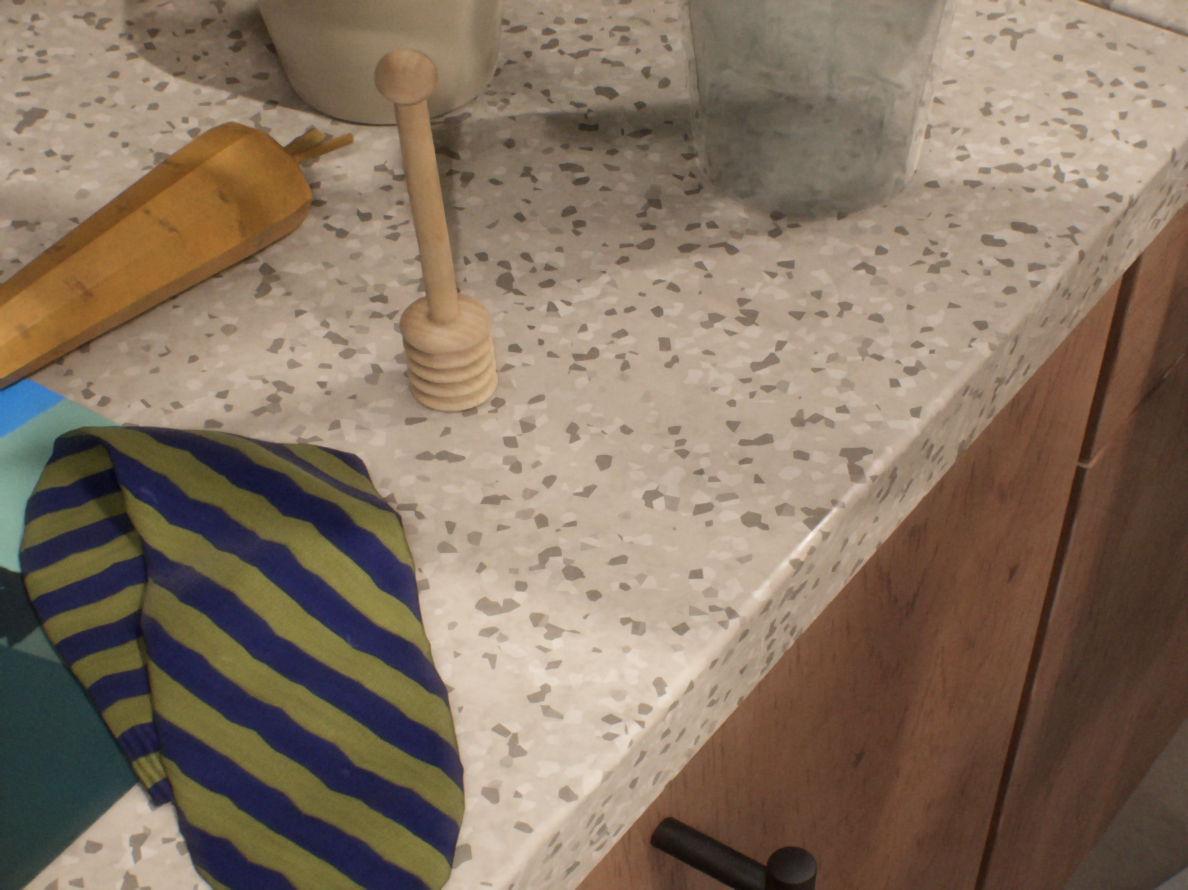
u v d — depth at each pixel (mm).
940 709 781
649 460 509
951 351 531
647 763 472
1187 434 907
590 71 606
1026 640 846
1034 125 587
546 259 556
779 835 681
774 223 563
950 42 612
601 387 525
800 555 490
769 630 496
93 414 521
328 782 448
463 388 515
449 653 473
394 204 571
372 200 572
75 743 458
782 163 579
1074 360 689
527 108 596
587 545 492
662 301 545
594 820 462
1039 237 558
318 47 567
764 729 609
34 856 440
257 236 545
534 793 449
